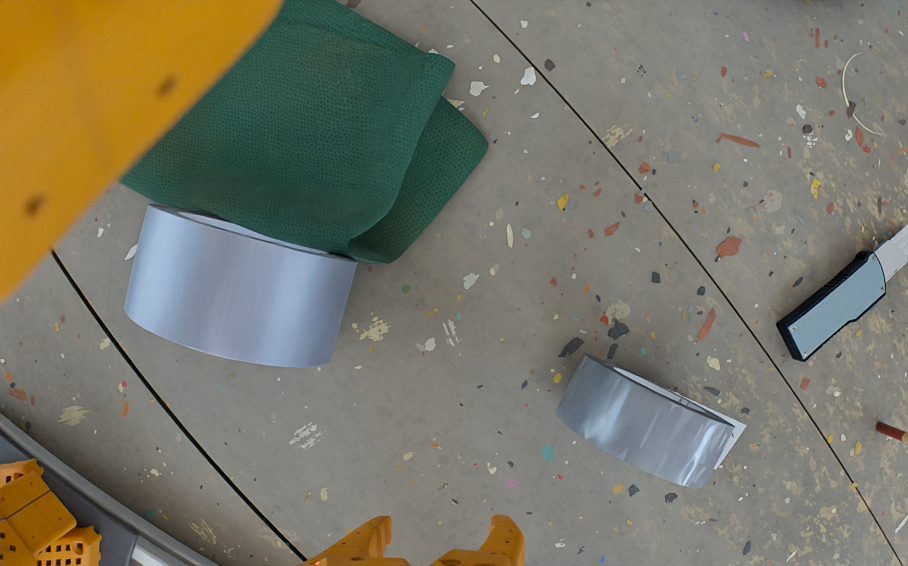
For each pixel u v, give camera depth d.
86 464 0.319
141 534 0.310
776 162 0.326
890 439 0.335
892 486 0.337
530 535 0.329
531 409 0.326
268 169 0.306
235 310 0.217
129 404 0.319
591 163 0.322
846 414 0.334
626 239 0.325
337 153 0.309
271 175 0.304
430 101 0.298
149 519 0.322
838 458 0.335
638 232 0.325
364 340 0.322
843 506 0.336
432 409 0.325
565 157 0.322
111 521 0.285
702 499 0.332
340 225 0.273
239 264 0.215
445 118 0.313
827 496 0.335
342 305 0.264
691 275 0.327
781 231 0.328
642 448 0.241
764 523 0.334
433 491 0.326
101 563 0.285
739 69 0.323
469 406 0.325
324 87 0.308
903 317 0.333
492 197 0.321
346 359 0.322
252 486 0.323
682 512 0.332
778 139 0.326
